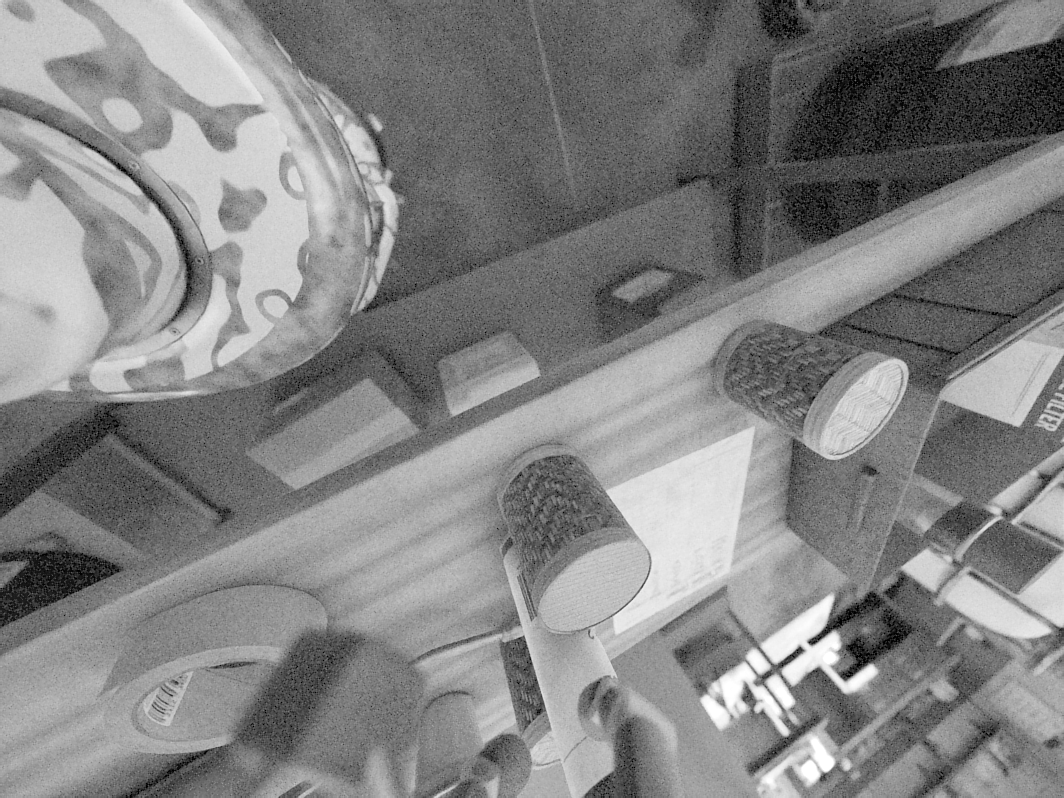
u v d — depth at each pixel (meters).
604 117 1.046
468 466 0.286
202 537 0.258
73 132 0.202
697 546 0.488
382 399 0.800
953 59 0.819
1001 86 0.742
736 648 2.988
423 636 0.356
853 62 1.046
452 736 0.377
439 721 0.389
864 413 0.271
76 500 0.966
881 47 1.016
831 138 1.036
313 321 0.295
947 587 1.184
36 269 0.158
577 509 0.243
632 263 1.112
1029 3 0.758
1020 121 0.722
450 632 0.369
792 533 0.594
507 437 0.289
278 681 0.059
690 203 1.097
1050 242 0.378
